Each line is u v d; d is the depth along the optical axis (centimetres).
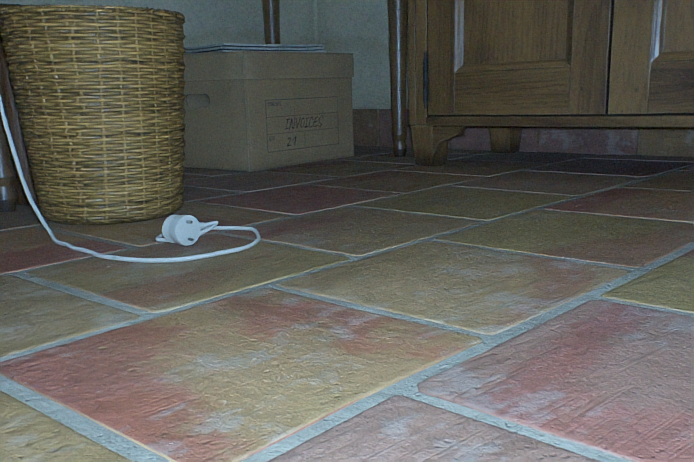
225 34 214.5
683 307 62.3
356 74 231.6
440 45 161.4
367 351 53.8
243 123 168.2
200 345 56.3
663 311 61.4
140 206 108.0
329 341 56.2
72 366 53.1
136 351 55.6
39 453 41.0
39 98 103.2
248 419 43.6
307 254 85.3
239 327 60.2
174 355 54.4
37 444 42.0
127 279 76.8
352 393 46.7
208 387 48.4
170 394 47.6
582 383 47.4
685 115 131.1
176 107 111.3
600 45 138.6
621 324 58.3
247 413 44.4
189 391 47.9
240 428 42.5
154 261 83.2
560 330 57.2
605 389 46.5
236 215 112.7
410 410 44.1
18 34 101.9
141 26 103.1
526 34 148.9
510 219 102.6
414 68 166.8
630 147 177.8
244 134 168.6
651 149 174.7
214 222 96.1
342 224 103.1
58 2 179.3
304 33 236.5
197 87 175.4
